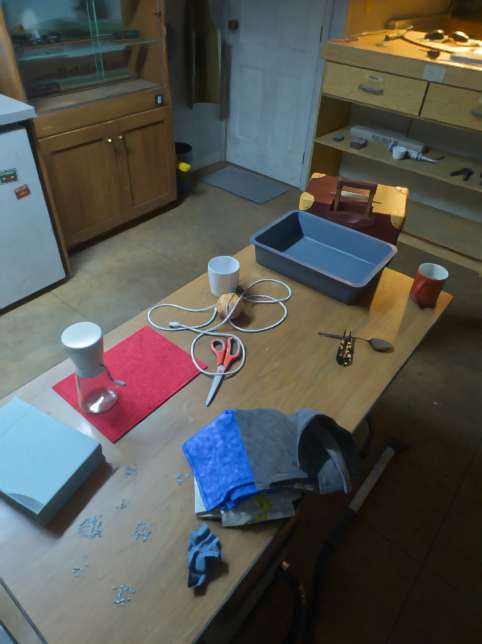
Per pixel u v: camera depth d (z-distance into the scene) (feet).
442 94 7.475
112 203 8.766
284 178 11.530
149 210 9.608
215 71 10.337
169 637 2.024
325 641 4.049
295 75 9.925
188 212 10.176
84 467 2.526
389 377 3.299
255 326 3.668
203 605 2.126
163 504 2.493
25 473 2.430
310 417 2.635
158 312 3.751
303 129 10.465
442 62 7.338
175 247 9.019
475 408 6.182
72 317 7.266
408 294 4.096
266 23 9.799
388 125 9.805
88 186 8.153
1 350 6.636
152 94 8.368
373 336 3.637
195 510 2.439
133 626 2.050
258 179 11.679
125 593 2.151
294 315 3.797
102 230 8.848
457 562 4.620
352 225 5.509
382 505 5.055
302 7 9.104
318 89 9.685
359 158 10.628
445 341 7.210
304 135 10.527
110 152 8.157
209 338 3.536
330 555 4.619
